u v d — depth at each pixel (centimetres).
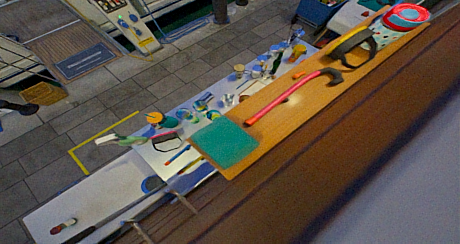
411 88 18.4
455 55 18.7
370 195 8.2
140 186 102.9
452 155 7.2
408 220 6.0
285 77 46.8
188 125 84.4
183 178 74.9
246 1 242.4
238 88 92.3
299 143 28.3
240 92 91.4
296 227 10.6
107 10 139.3
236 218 17.6
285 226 11.3
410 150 9.2
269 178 23.3
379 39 45.4
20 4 247.7
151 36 189.0
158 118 64.9
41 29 227.9
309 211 11.1
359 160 12.6
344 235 7.1
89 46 215.7
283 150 31.2
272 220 13.0
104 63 205.2
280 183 18.4
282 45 94.7
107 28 257.3
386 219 6.6
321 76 46.9
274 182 19.8
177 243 22.8
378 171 11.3
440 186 6.4
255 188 22.9
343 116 26.8
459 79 14.0
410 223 5.9
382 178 8.7
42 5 246.4
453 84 13.9
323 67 48.0
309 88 45.4
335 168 13.8
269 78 94.7
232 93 91.2
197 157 78.3
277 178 20.3
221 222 19.3
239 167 37.7
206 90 92.0
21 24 231.8
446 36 28.7
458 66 15.9
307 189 13.7
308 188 13.7
